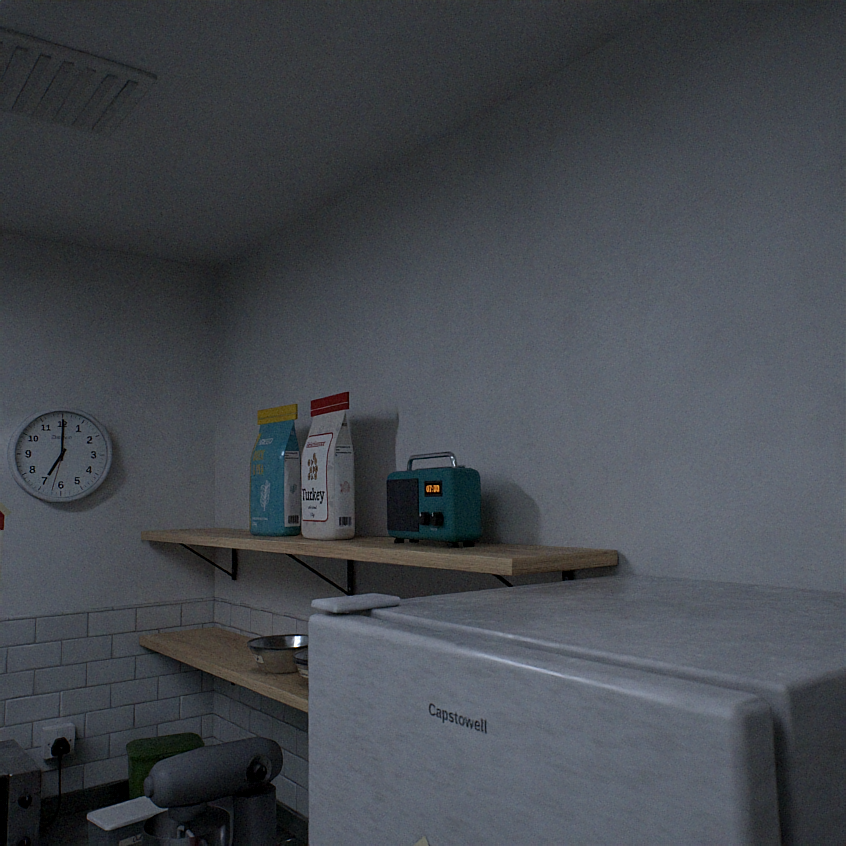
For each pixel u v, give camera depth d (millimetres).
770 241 1241
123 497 2676
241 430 2720
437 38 1491
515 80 1646
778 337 1224
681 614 938
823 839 603
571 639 789
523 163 1683
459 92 1691
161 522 2746
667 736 595
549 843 683
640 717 615
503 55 1552
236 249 2729
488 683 750
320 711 986
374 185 2131
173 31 1456
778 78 1243
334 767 955
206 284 2917
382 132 1869
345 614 1007
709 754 568
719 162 1317
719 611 957
